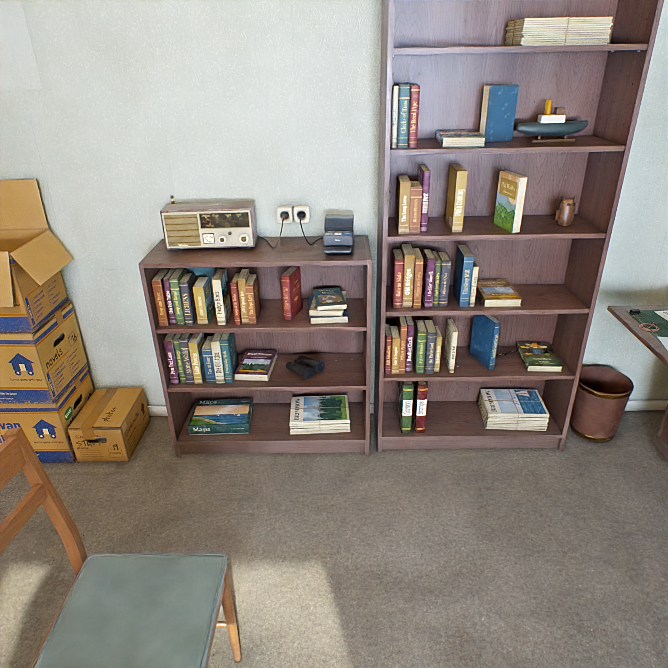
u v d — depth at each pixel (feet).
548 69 6.621
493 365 7.752
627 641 5.519
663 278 7.987
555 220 7.186
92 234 7.724
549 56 6.555
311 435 8.146
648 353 8.575
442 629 5.669
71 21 6.504
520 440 8.180
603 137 6.677
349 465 7.960
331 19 6.479
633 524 6.877
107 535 6.869
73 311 8.070
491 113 6.451
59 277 7.781
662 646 5.467
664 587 6.065
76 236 7.739
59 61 6.704
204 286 7.175
